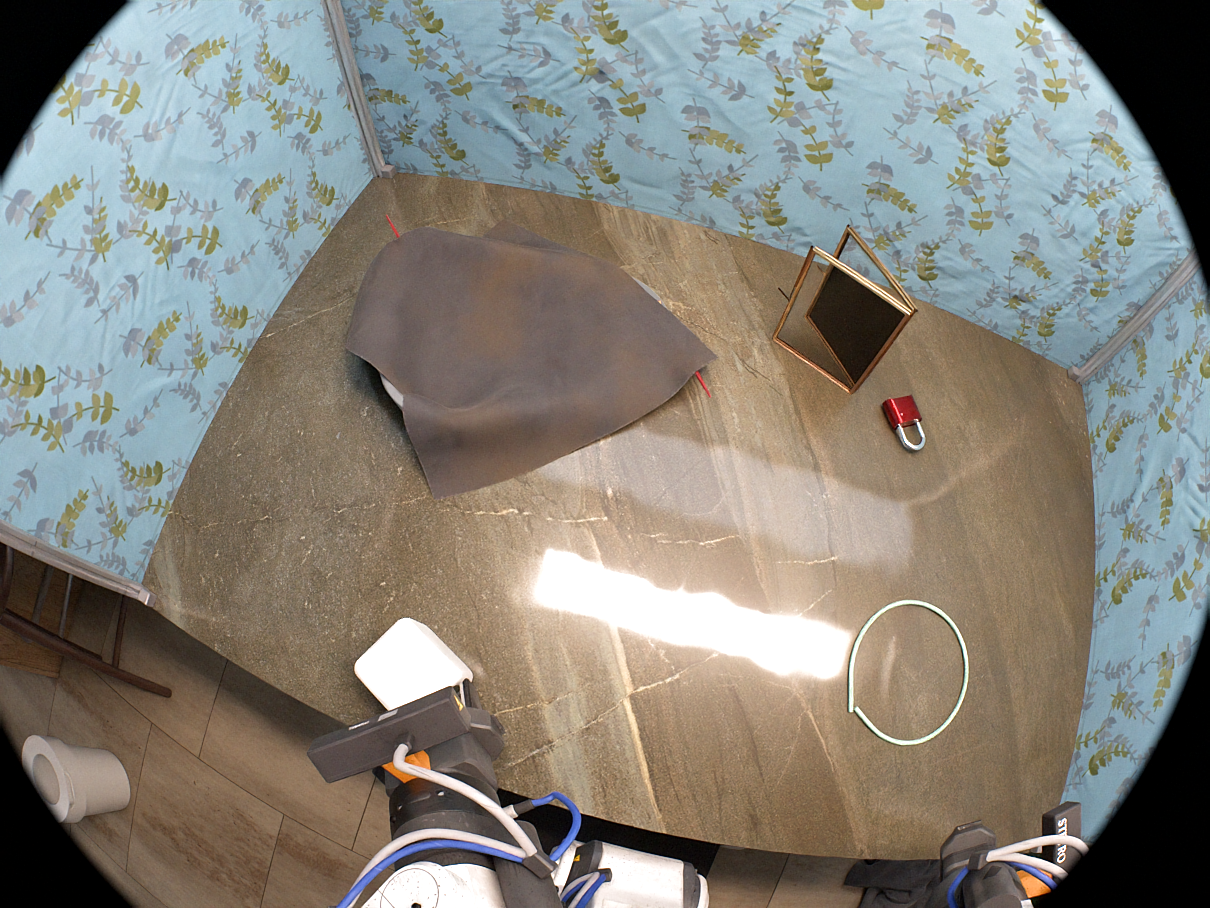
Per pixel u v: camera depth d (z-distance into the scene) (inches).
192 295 22.86
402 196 33.62
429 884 10.11
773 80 21.71
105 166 14.45
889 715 21.22
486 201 33.15
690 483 25.77
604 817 19.92
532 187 33.37
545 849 36.41
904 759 20.29
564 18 21.68
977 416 27.28
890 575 23.87
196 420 25.85
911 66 17.83
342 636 22.86
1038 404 27.71
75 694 43.86
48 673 42.55
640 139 27.73
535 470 26.02
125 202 16.43
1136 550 19.79
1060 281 23.63
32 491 15.25
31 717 41.23
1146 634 16.91
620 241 31.63
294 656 22.38
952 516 24.96
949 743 20.37
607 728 21.51
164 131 16.72
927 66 17.40
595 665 22.59
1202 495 14.90
